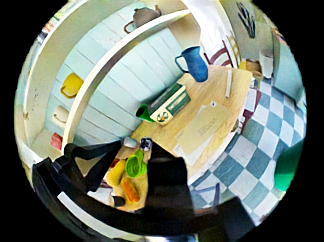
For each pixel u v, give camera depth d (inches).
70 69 8.21
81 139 15.17
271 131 15.02
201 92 14.95
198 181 30.50
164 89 21.32
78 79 7.17
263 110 21.93
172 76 20.62
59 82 7.55
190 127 12.74
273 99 16.67
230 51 29.70
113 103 16.63
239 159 23.56
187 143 11.68
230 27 20.46
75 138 14.05
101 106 15.44
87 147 2.38
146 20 6.90
